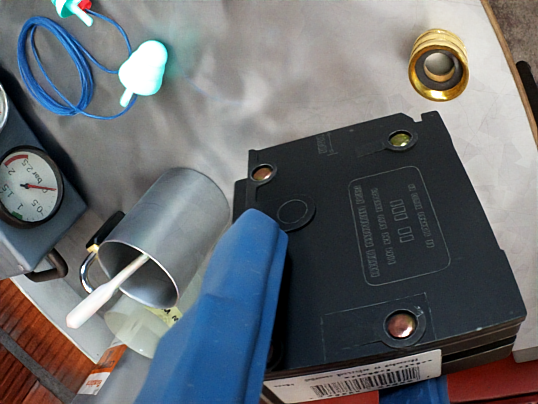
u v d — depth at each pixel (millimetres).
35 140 364
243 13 239
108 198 397
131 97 309
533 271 275
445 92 204
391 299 90
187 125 307
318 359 86
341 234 107
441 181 107
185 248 291
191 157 325
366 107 250
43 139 381
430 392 92
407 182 111
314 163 128
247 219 96
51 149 385
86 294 559
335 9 219
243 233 91
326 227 110
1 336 488
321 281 99
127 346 422
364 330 87
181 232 293
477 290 84
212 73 272
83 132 352
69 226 378
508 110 216
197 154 321
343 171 122
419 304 87
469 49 205
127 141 339
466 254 91
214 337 64
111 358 422
